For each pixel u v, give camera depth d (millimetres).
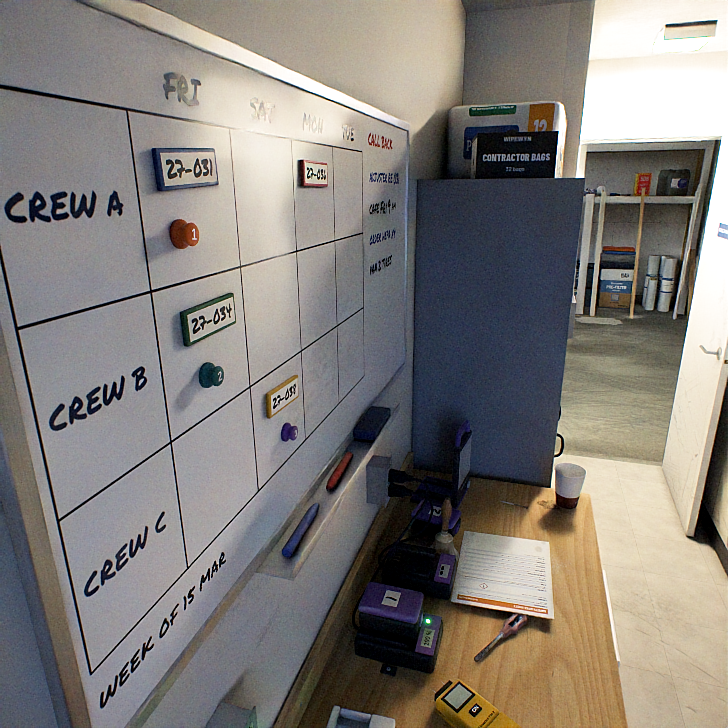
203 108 538
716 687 2004
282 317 751
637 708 1927
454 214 1537
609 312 7838
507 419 1673
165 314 508
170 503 541
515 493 1623
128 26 434
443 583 1197
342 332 1001
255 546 731
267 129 666
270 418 742
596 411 4439
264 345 706
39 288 376
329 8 850
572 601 1201
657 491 3281
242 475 679
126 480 476
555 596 1216
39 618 400
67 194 391
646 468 3546
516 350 1601
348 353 1045
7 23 338
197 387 569
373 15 1059
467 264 1568
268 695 847
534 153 1472
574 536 1423
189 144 521
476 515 1517
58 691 422
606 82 3023
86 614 444
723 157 2860
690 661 2114
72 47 385
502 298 1568
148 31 456
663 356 5830
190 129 521
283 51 716
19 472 367
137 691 516
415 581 1212
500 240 1521
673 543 2807
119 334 453
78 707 437
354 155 982
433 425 1754
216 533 630
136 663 511
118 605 480
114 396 454
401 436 1650
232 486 657
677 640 2212
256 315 679
